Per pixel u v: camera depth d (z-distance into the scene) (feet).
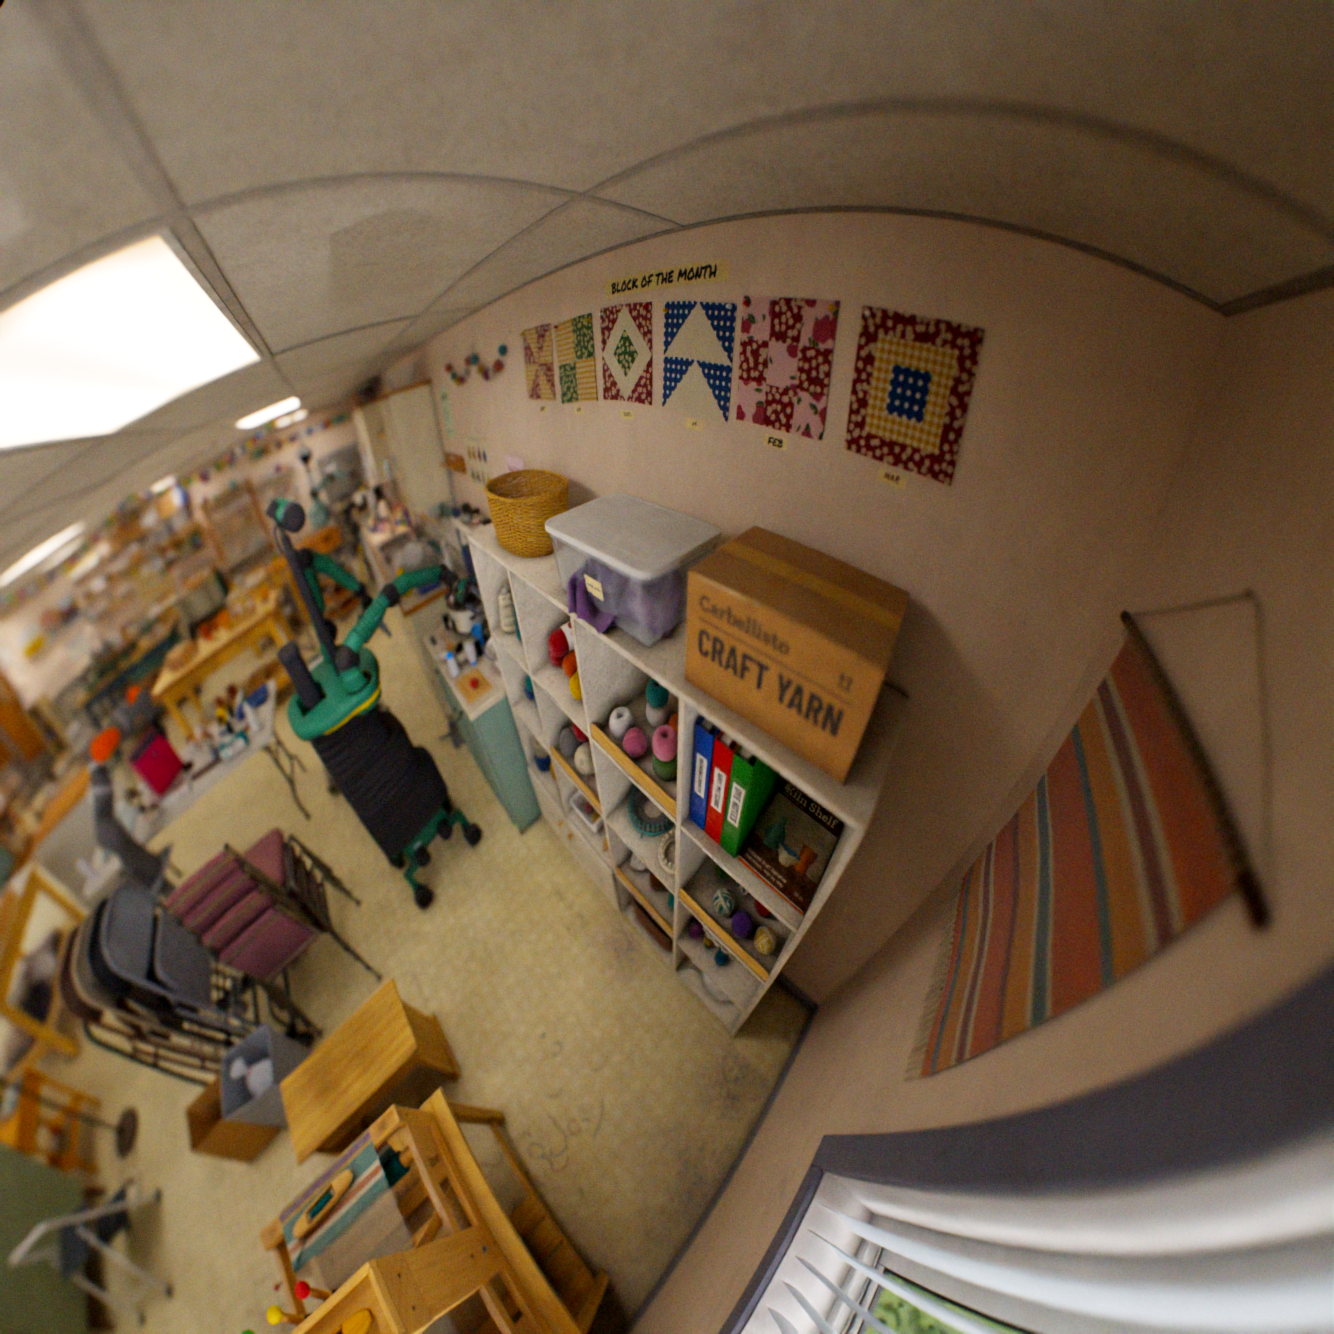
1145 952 0.545
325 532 12.068
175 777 4.565
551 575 3.497
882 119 0.702
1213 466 0.581
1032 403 1.254
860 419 1.947
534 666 4.500
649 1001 5.503
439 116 0.660
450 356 5.307
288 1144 2.984
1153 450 0.880
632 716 3.823
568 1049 4.937
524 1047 4.881
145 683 8.108
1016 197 0.752
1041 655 1.655
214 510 12.065
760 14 0.438
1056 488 1.315
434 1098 2.904
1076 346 0.991
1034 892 1.278
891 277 1.471
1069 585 1.418
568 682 4.414
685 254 2.175
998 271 1.104
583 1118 4.300
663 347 2.669
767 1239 1.820
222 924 2.740
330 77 0.344
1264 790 0.292
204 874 2.543
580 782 4.828
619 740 3.827
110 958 1.470
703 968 4.552
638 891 5.120
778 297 1.929
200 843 5.917
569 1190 3.637
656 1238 3.301
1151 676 0.857
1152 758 0.760
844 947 4.087
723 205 1.646
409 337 4.711
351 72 0.365
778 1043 5.025
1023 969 1.101
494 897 6.521
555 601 3.206
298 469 15.508
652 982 5.709
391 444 6.687
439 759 8.688
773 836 3.079
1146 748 0.806
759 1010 5.384
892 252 1.403
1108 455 1.060
